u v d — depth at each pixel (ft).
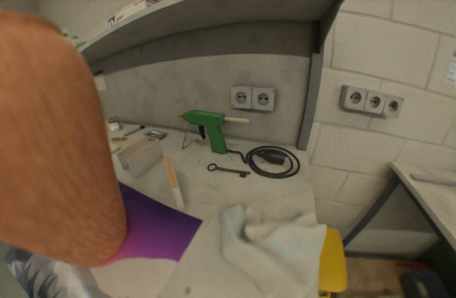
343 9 0.982
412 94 0.989
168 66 1.953
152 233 0.840
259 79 1.610
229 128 2.053
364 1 0.843
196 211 1.020
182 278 0.608
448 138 0.884
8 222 0.207
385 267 1.662
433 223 0.617
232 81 1.739
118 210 0.696
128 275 0.579
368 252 2.189
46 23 0.275
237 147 1.827
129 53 2.088
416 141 1.142
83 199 0.439
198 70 1.827
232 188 1.223
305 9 0.848
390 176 1.470
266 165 1.484
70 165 0.376
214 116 1.509
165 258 0.700
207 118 1.548
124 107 2.731
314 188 2.081
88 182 0.463
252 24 1.344
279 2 0.806
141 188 1.216
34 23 0.231
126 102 2.640
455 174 0.864
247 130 1.965
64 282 0.439
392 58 0.964
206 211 1.020
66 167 0.362
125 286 0.522
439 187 0.795
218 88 1.847
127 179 1.315
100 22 2.125
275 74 1.516
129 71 2.262
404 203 1.480
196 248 0.770
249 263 0.617
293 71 1.426
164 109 2.339
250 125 1.916
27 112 0.230
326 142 1.719
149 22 1.119
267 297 0.502
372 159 1.521
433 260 1.240
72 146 0.380
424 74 0.836
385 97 1.062
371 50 1.045
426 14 0.588
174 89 2.095
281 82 1.531
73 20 2.365
